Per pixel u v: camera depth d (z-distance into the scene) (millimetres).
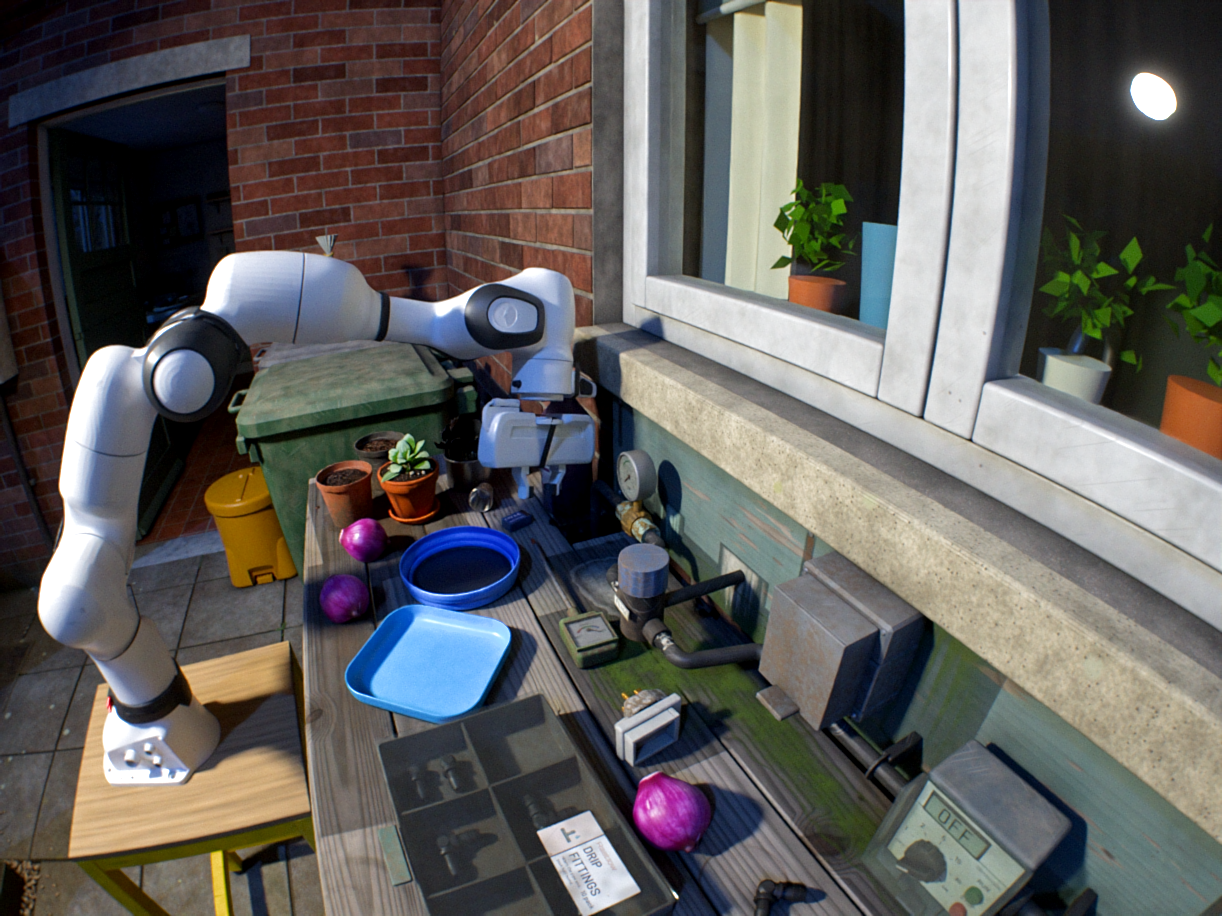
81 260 1841
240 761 685
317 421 1208
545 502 1018
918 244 448
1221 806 181
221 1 1459
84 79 1305
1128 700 253
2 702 1244
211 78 1642
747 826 479
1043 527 396
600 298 1007
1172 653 250
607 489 892
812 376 629
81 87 1313
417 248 2253
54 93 1255
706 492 732
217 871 903
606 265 987
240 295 537
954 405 451
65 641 459
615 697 638
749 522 656
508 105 1242
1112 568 338
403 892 403
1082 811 293
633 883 388
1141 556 316
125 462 518
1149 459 296
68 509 526
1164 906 211
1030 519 408
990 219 377
